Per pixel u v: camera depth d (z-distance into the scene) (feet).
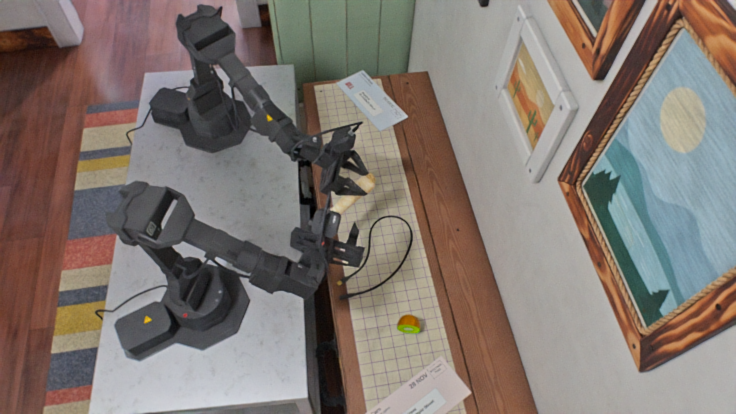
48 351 6.588
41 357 6.544
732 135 1.733
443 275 4.404
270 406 5.649
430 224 4.663
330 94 5.455
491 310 4.250
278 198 4.663
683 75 1.921
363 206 4.736
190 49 3.774
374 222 4.628
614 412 2.776
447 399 3.853
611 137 2.436
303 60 6.229
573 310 3.101
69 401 6.266
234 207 4.598
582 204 2.736
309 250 3.350
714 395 2.010
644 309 2.353
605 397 2.852
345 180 3.884
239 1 9.464
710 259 1.908
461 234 4.619
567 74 2.810
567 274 3.119
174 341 3.918
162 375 3.810
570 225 3.004
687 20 1.815
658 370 2.350
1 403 6.227
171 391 3.752
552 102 2.959
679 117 1.973
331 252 3.477
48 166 8.117
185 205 2.967
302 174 7.088
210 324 3.938
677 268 2.096
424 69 5.844
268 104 3.794
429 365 3.983
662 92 2.047
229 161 4.862
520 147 3.401
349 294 4.251
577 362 3.132
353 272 4.386
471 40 4.219
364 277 4.365
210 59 3.756
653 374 2.392
